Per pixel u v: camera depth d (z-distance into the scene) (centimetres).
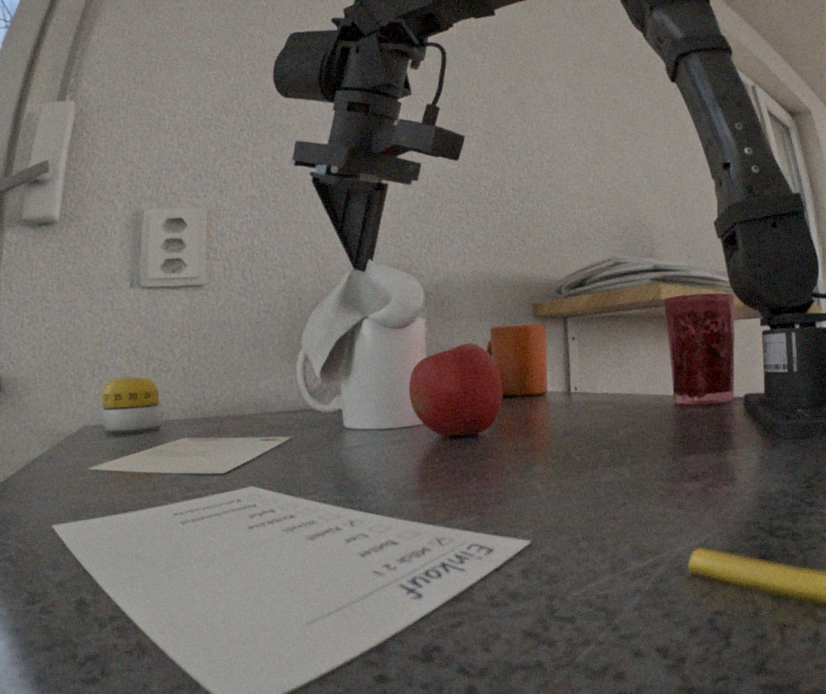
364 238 45.0
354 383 45.0
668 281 71.0
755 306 34.0
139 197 57.4
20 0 48.0
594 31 101.0
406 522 17.9
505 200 85.3
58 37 48.5
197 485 24.3
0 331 48.1
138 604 10.5
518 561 13.8
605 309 78.0
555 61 93.4
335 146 39.2
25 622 8.4
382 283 43.8
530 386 69.4
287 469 28.4
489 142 84.1
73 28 49.5
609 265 74.9
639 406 48.3
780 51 175.2
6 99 50.4
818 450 20.9
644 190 104.9
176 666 8.1
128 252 57.0
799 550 10.8
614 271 74.3
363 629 10.1
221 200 62.9
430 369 36.3
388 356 44.4
